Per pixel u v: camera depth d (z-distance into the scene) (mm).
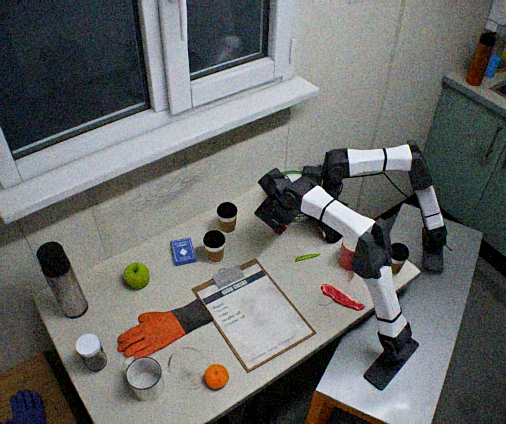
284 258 1476
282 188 1231
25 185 1095
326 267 1453
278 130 1595
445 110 2173
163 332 1263
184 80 1196
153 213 1466
